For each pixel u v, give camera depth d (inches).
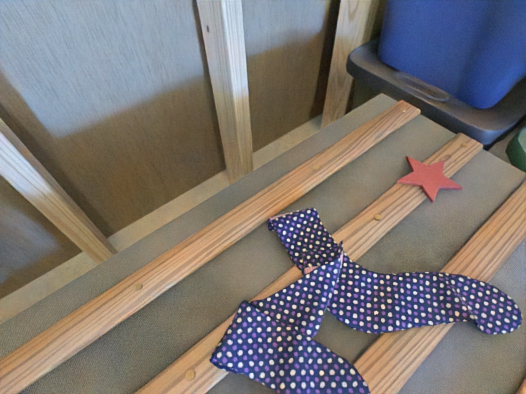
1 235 27.39
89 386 11.67
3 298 32.77
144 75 25.75
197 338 12.65
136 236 37.16
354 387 11.14
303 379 11.08
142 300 13.26
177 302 13.55
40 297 32.79
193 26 25.59
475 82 23.74
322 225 15.29
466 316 12.09
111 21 21.40
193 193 41.01
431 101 25.60
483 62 22.50
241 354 11.54
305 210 15.29
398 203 16.20
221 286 13.96
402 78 27.96
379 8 40.96
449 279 13.51
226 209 16.51
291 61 36.72
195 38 26.46
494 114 24.96
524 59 20.93
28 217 27.92
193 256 14.49
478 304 12.87
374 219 15.62
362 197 16.90
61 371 11.98
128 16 21.88
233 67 23.18
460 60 23.88
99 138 27.08
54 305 13.53
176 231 15.73
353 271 13.76
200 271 14.41
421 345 12.08
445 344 12.41
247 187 17.41
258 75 34.69
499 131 23.39
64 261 35.00
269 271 14.37
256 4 28.10
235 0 19.95
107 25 21.41
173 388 11.30
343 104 38.14
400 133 19.97
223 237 15.08
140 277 13.89
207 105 32.77
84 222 23.64
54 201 20.58
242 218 15.74
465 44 22.94
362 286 13.35
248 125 28.39
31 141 23.47
